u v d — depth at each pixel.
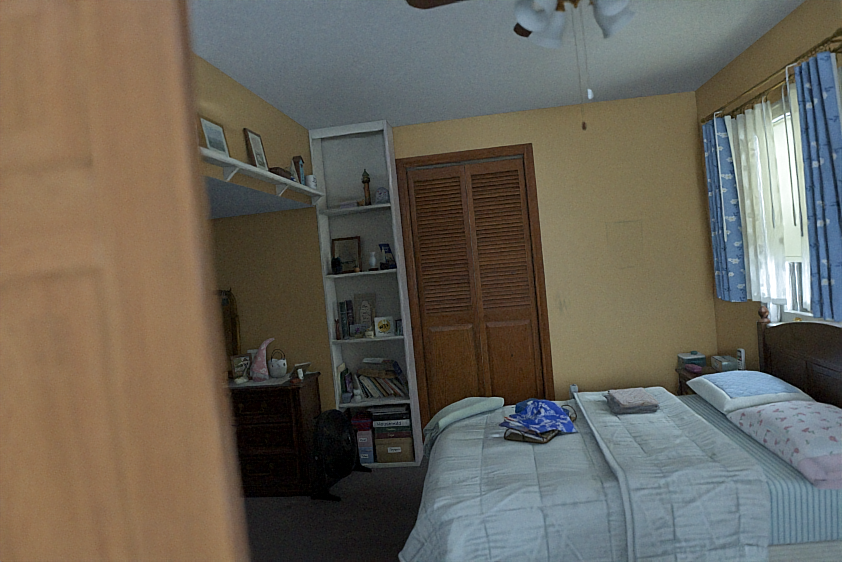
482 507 2.117
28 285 0.605
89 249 0.588
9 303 0.605
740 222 3.232
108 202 0.583
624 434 2.550
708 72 3.611
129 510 0.597
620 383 4.215
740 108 3.207
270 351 4.296
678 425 2.591
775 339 3.077
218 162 2.621
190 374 0.581
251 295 4.298
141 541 0.595
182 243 0.577
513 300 4.326
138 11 0.572
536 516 2.054
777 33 2.824
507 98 3.858
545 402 2.850
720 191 3.294
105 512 0.603
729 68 3.442
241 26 2.340
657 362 4.172
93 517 0.601
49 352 0.598
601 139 4.161
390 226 4.391
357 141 4.399
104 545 0.603
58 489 0.604
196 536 0.588
